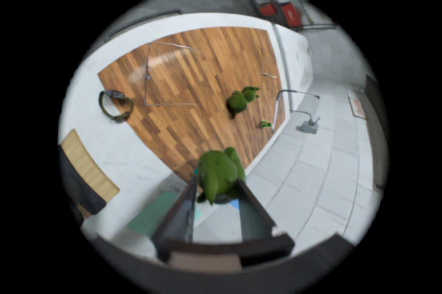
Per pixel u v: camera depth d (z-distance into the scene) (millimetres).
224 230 434
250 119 406
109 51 84
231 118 343
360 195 222
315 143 572
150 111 192
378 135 273
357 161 330
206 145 312
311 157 523
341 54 694
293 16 654
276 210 417
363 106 499
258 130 463
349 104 626
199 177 92
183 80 214
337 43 607
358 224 147
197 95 249
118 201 178
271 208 434
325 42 771
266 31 314
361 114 463
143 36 116
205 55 221
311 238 251
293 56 542
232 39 244
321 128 628
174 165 265
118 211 178
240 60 291
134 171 200
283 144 689
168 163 252
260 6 908
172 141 245
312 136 622
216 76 262
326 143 528
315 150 539
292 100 680
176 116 233
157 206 255
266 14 911
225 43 238
